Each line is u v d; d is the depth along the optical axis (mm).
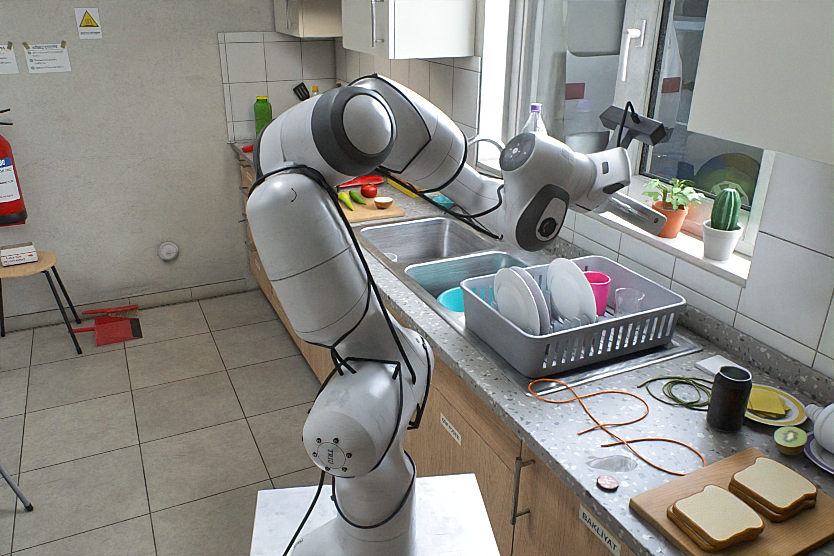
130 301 3711
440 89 2658
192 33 3360
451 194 1082
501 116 2475
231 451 2623
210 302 3845
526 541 1438
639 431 1285
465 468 1660
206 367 3194
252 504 2357
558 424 1303
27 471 2504
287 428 2762
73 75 3205
